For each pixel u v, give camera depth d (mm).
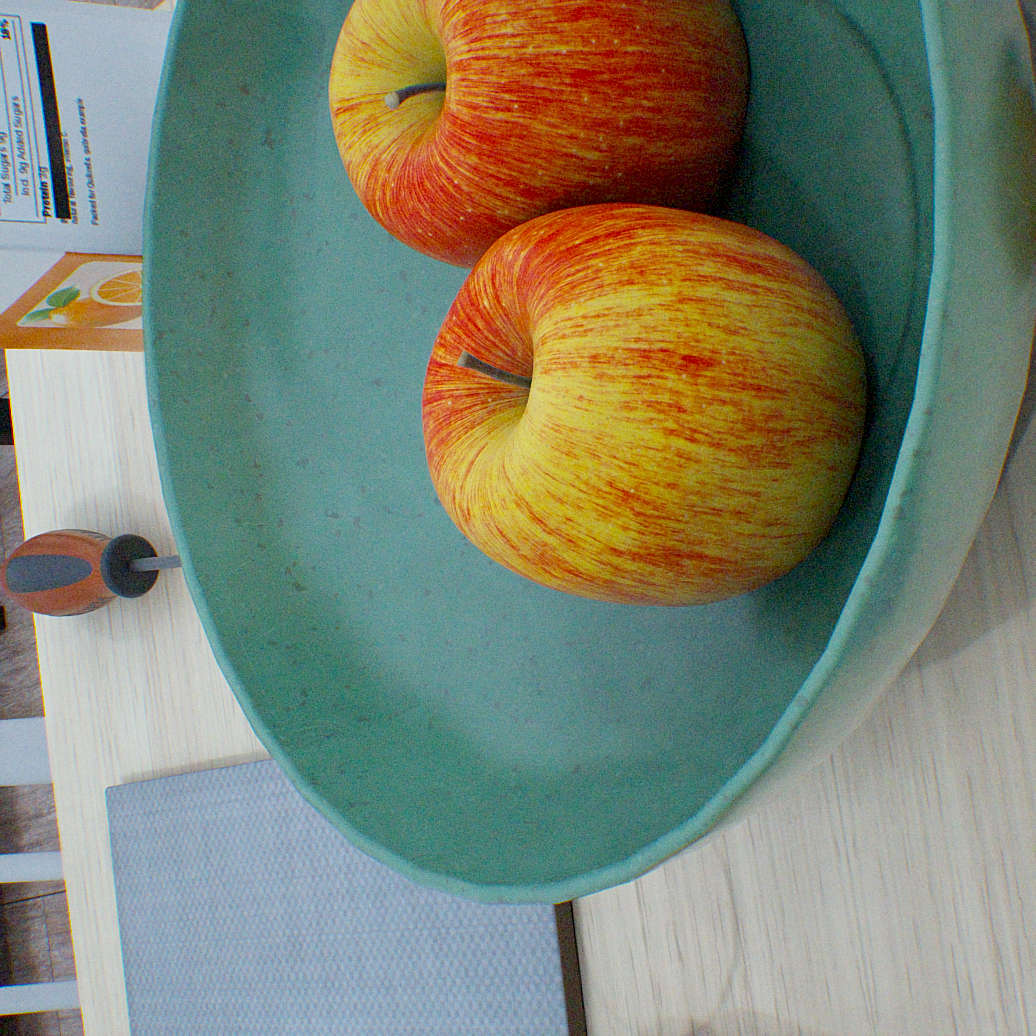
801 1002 470
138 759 696
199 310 542
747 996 483
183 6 524
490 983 545
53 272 558
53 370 739
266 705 504
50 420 741
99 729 717
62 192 551
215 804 647
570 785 471
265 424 543
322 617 524
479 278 434
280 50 536
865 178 444
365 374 543
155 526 686
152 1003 680
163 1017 674
